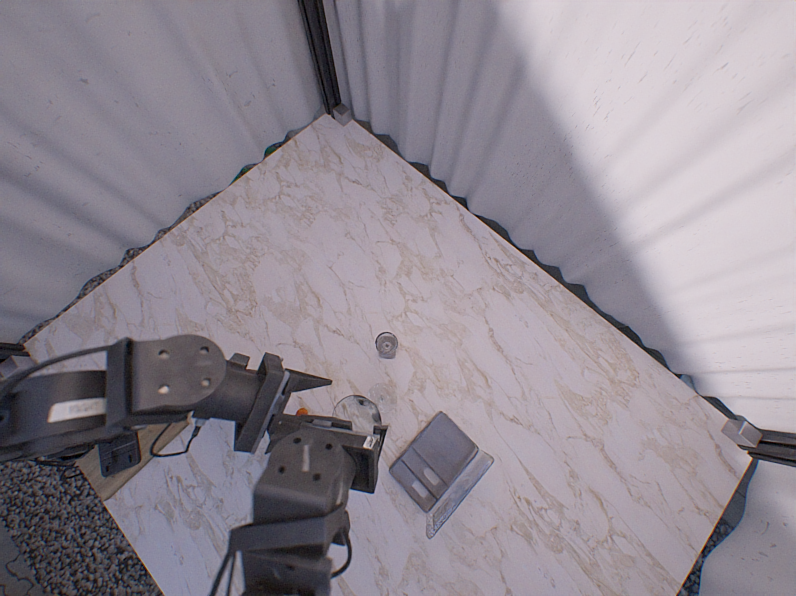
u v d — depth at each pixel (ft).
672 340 1.951
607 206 1.611
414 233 2.434
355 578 1.775
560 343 2.180
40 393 0.715
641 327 2.120
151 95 1.741
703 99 1.059
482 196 2.257
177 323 2.216
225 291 2.289
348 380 2.103
